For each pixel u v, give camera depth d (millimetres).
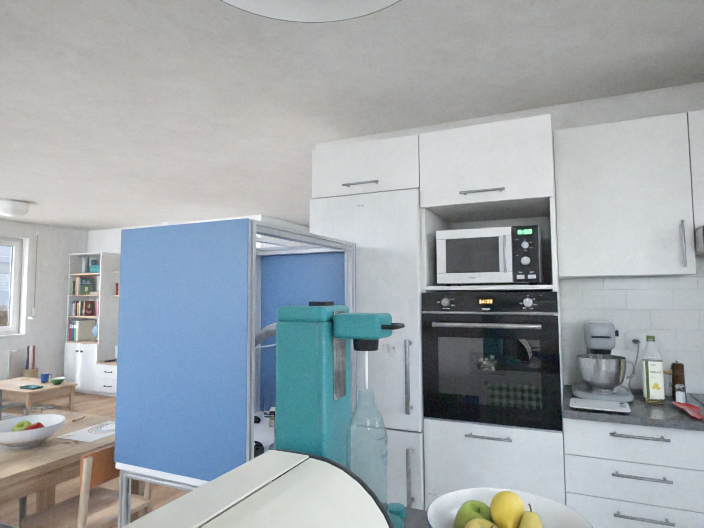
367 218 2368
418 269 2246
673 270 2044
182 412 1625
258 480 749
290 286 2475
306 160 3647
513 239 2130
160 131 2989
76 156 3511
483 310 2133
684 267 2028
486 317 2125
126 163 3703
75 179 4198
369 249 2353
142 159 3597
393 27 1843
